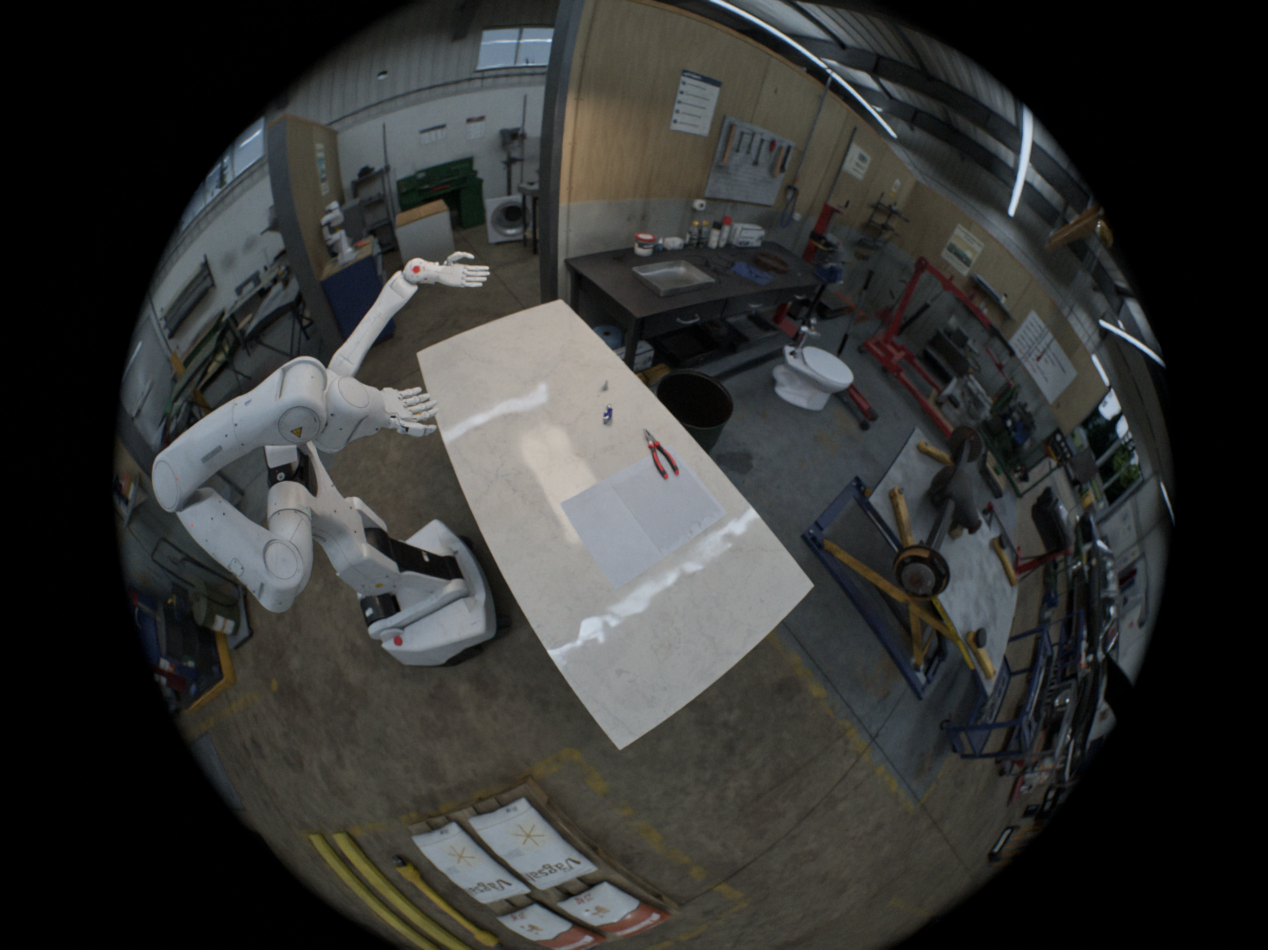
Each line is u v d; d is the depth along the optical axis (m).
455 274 0.854
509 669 1.339
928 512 1.344
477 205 3.499
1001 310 2.375
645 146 1.142
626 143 1.085
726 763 1.222
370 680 1.115
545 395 1.156
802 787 1.139
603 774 1.140
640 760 1.202
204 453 0.139
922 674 1.494
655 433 1.139
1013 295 2.055
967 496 1.135
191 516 0.122
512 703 1.257
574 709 1.296
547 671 1.369
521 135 3.085
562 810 0.997
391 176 2.420
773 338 2.656
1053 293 2.486
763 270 1.853
